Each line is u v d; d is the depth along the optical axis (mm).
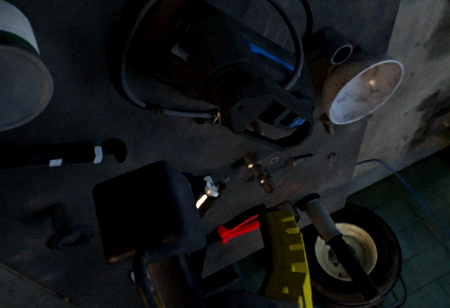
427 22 2298
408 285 3414
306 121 490
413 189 3811
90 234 769
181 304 133
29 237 706
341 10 616
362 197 3829
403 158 3718
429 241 3567
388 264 3063
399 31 2249
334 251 1026
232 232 1028
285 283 206
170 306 133
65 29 451
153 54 527
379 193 3830
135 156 664
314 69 695
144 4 460
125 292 1055
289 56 531
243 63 437
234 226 997
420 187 3813
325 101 681
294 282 205
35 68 375
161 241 114
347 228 3284
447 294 3344
